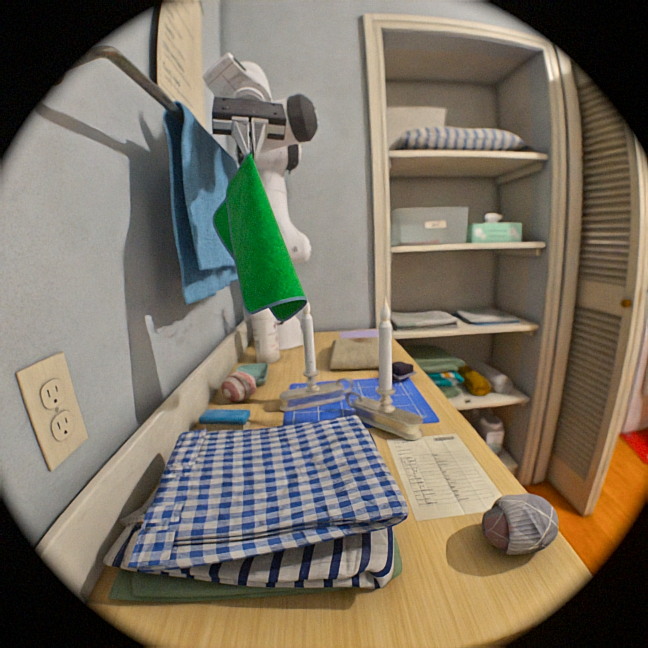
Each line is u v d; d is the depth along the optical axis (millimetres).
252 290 441
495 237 1334
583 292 1261
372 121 1099
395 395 698
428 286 1676
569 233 1217
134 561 243
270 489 335
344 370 865
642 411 1728
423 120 1472
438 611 260
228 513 302
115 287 450
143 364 517
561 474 1422
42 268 311
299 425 466
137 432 436
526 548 283
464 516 370
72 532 271
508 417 1621
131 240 497
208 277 635
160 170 602
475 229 1332
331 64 1060
